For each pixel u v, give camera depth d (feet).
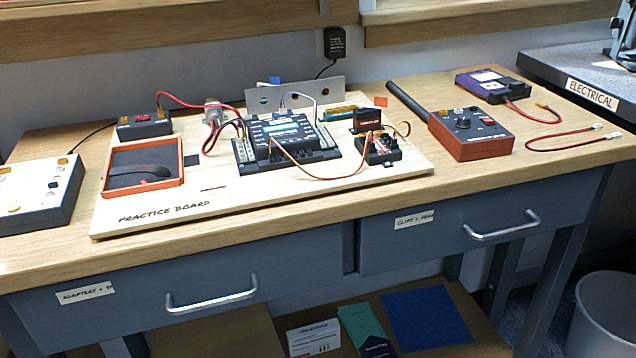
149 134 2.245
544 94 2.679
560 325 4.683
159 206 1.764
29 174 1.911
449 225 2.101
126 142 2.232
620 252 4.594
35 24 2.215
